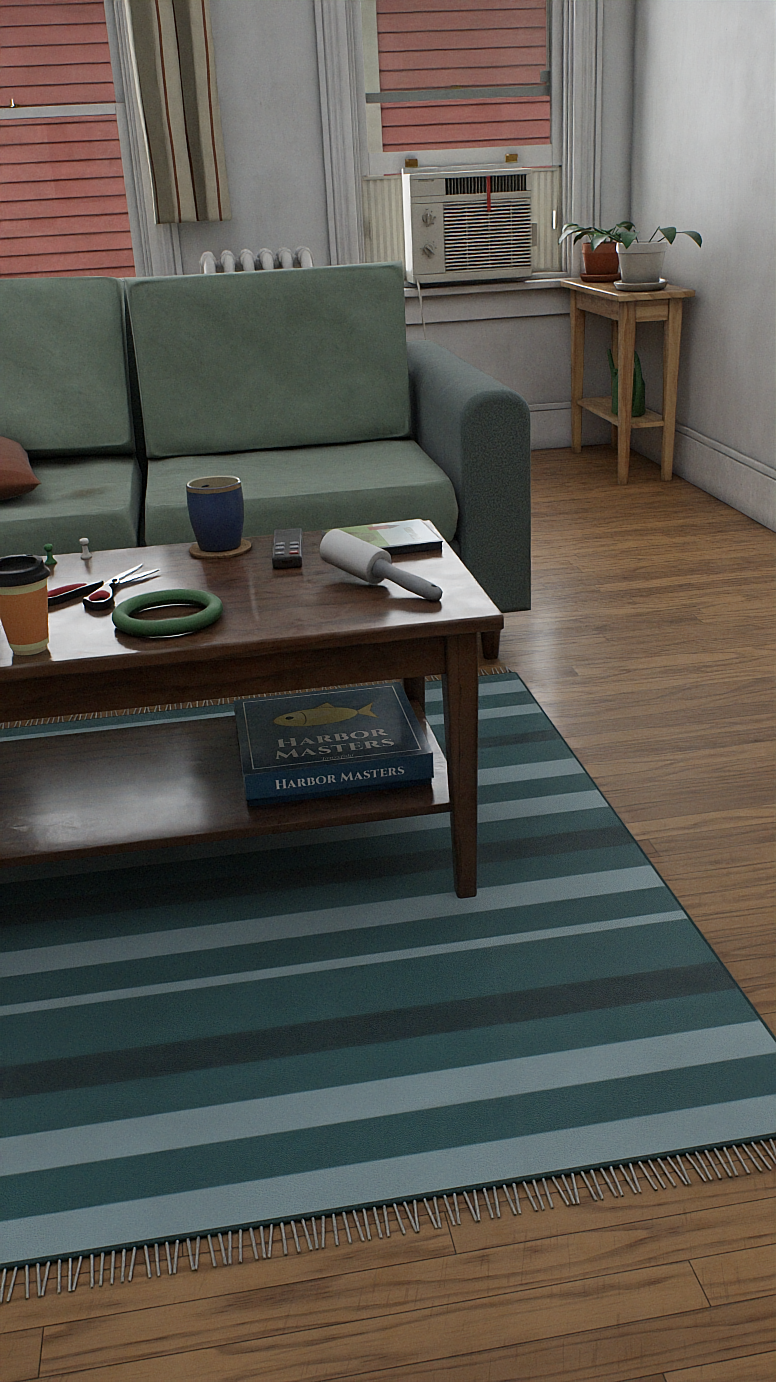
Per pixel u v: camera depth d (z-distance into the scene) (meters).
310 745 1.858
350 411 2.839
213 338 2.739
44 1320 1.196
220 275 2.697
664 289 3.920
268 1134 1.407
